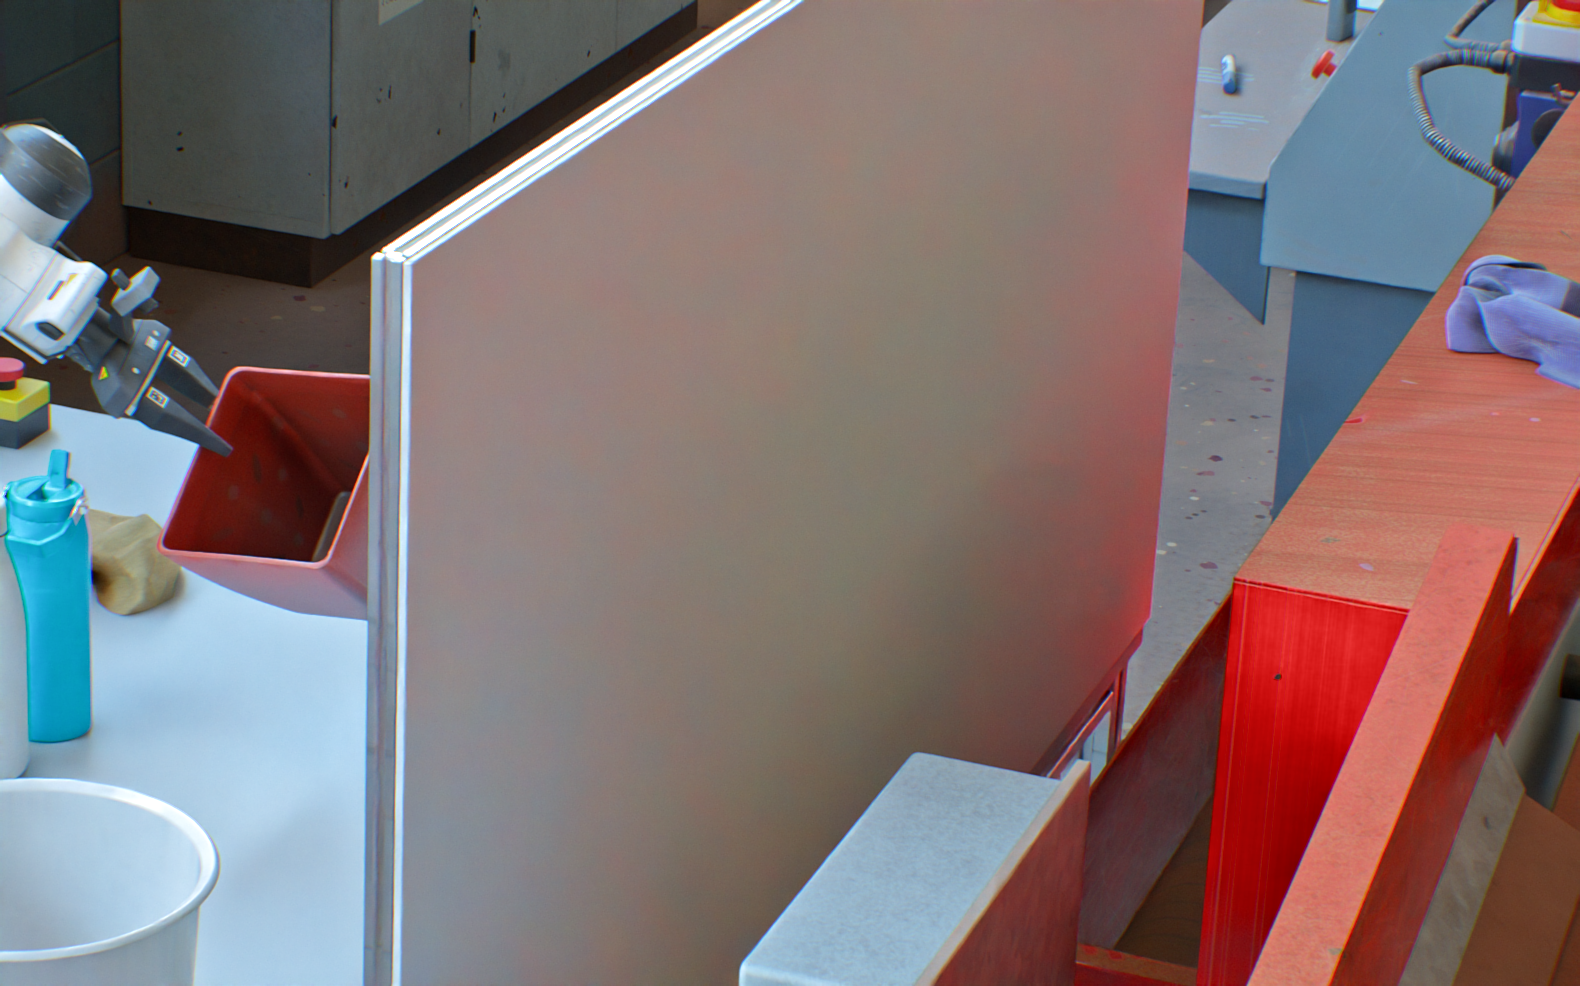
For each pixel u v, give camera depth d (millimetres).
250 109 7485
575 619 2743
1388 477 2986
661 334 2798
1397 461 3015
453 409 2496
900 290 3270
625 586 2818
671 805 2982
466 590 2563
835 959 2341
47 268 3755
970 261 3432
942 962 2323
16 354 7210
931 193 3301
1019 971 2481
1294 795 2849
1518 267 3280
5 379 4501
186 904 3026
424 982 2611
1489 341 3237
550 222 2585
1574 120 3803
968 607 3606
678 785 2988
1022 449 3678
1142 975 3295
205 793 3781
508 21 8089
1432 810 2581
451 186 8093
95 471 4461
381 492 2466
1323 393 5504
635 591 2838
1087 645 4013
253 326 7387
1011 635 3752
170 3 7470
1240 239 5501
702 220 2833
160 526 4333
